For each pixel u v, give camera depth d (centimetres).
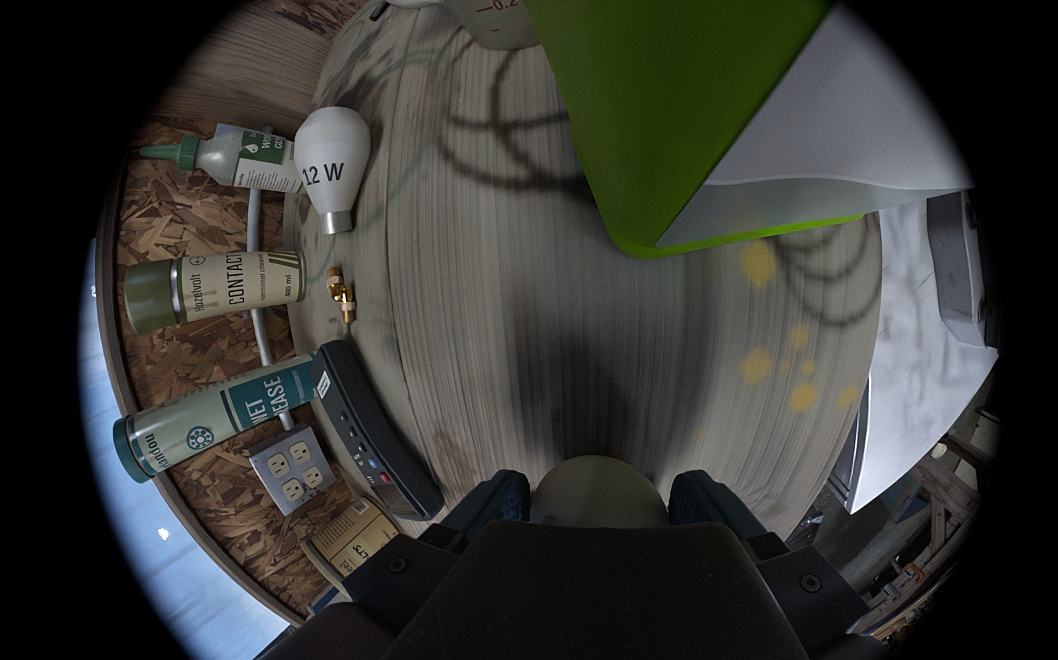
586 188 8.5
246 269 11.0
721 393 8.9
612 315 9.7
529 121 8.1
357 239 13.6
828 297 5.8
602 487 7.5
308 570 18.0
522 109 8.0
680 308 8.7
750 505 9.4
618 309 9.5
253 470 15.6
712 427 9.4
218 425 7.8
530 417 12.4
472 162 9.6
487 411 13.2
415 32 6.9
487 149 9.1
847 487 11.7
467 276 11.4
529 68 7.0
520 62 6.9
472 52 7.1
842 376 6.1
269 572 11.6
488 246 10.6
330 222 11.2
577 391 11.1
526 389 12.0
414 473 15.5
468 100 8.4
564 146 8.1
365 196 12.4
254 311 16.7
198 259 6.1
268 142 7.2
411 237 11.9
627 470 8.6
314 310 18.5
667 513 7.8
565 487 7.9
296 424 23.8
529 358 11.5
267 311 19.2
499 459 14.1
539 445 12.7
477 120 8.7
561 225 9.3
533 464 13.3
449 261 11.5
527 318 10.9
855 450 10.9
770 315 7.3
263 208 15.5
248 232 13.8
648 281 8.8
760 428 8.5
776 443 8.3
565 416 11.7
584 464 8.8
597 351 10.3
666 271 8.5
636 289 9.1
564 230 9.3
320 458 24.2
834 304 5.8
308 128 6.0
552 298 10.3
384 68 8.7
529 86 7.4
